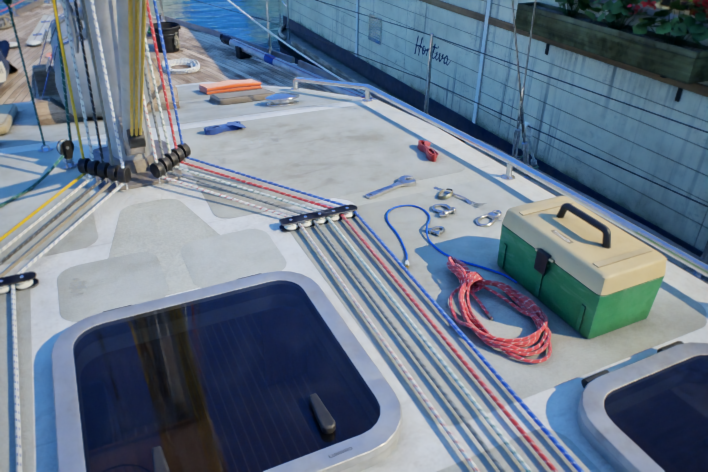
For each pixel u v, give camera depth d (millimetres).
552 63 3809
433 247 1620
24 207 1762
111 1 1698
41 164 2019
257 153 2137
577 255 1288
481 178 2000
